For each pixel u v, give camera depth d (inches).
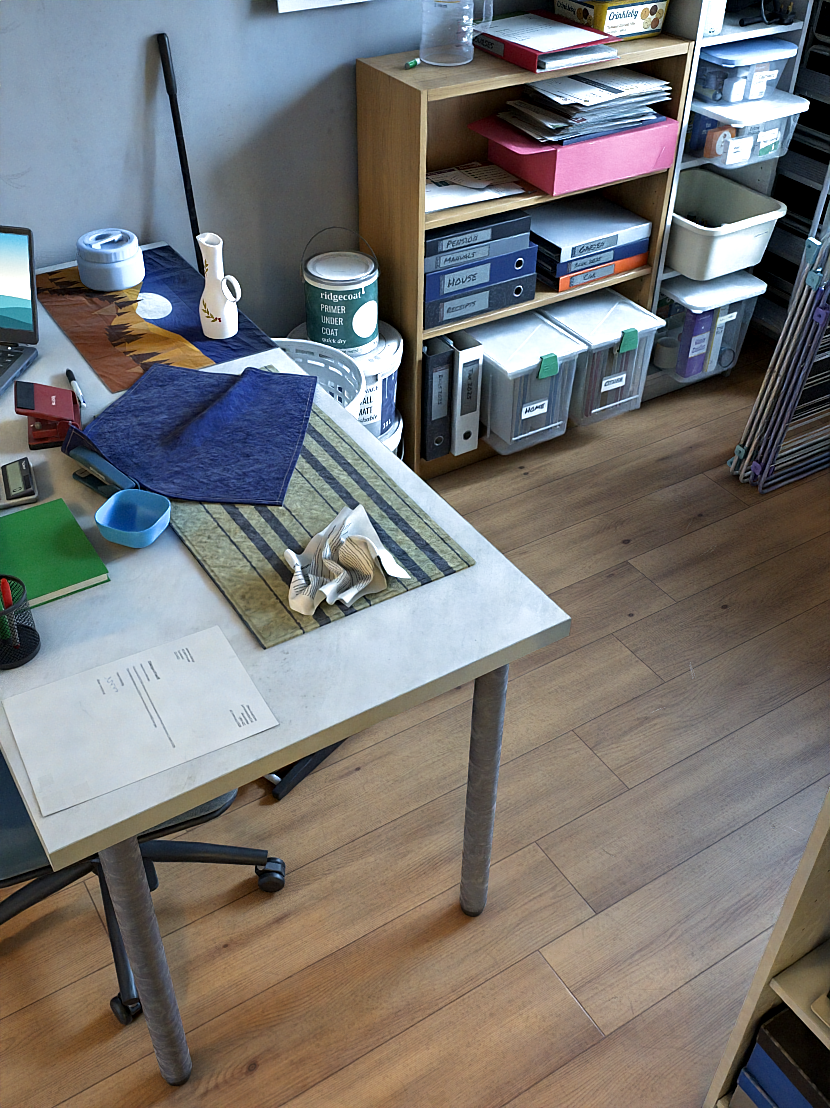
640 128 107.84
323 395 78.71
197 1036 71.68
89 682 56.47
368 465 71.71
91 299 89.77
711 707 94.83
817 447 118.49
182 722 54.46
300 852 82.79
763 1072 60.96
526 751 90.74
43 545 63.98
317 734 54.14
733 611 104.45
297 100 99.75
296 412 76.34
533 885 80.84
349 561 62.90
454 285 107.08
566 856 82.83
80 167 92.52
